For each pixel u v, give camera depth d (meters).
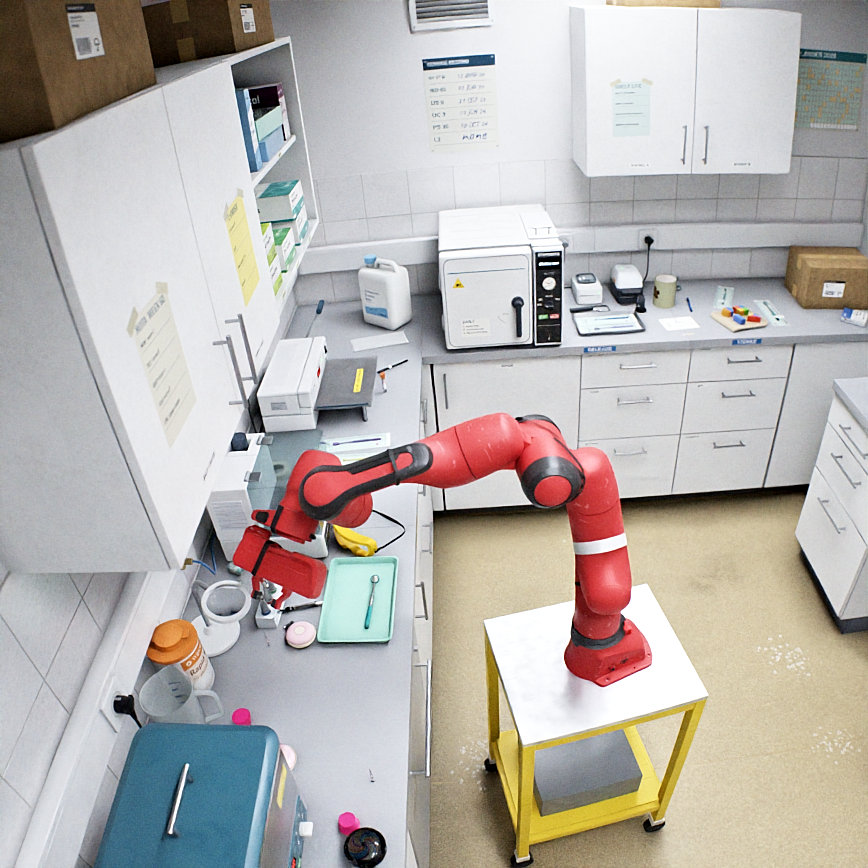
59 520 0.992
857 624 2.466
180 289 1.100
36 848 0.970
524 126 2.796
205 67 1.278
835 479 2.440
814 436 2.944
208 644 1.649
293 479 1.376
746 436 2.956
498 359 2.778
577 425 2.949
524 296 2.594
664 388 2.830
